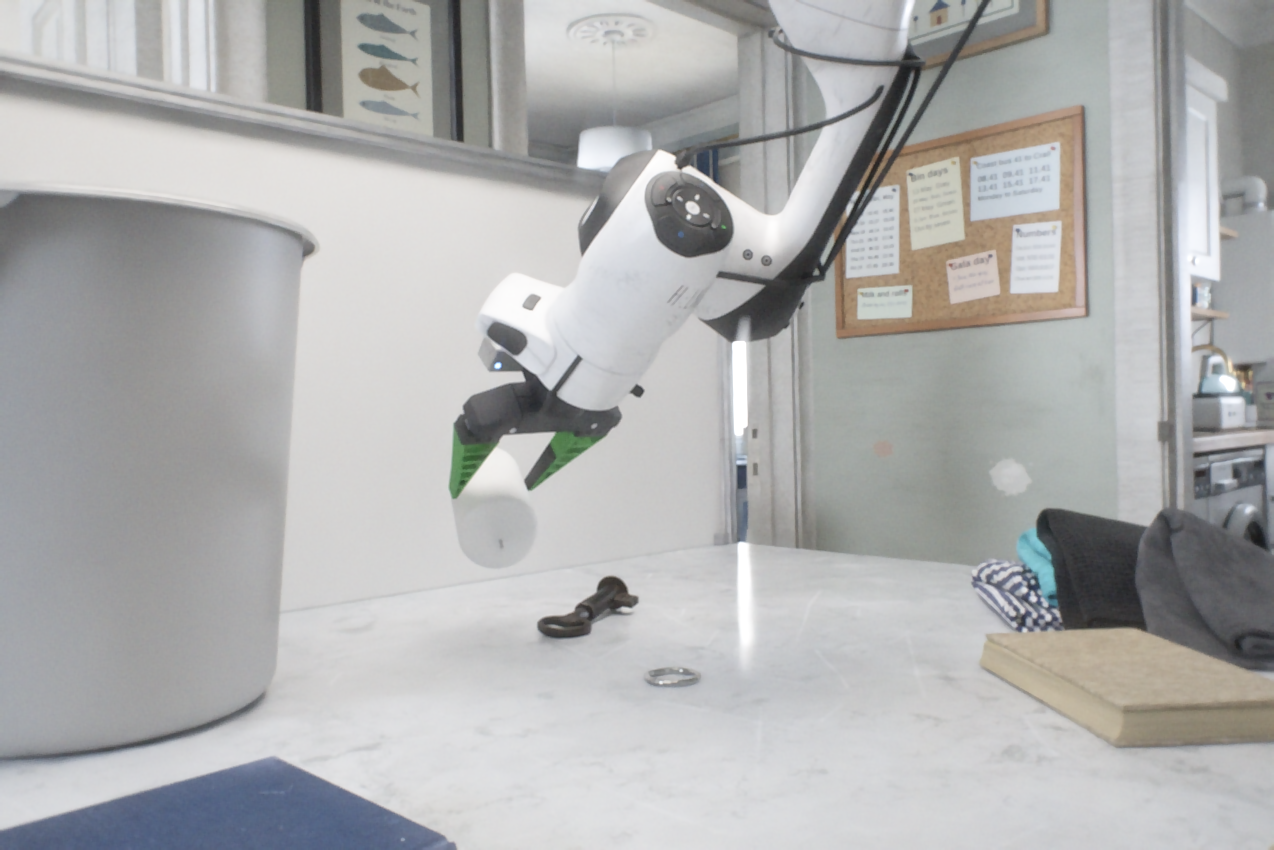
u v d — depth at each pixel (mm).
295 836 409
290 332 750
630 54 5559
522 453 1342
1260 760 582
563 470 1391
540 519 1362
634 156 764
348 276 1170
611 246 683
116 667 636
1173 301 2023
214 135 1064
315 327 1141
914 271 2371
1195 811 512
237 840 407
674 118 6706
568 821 518
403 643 942
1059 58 2127
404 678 813
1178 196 2012
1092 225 2086
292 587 1118
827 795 545
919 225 2358
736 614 1041
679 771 587
